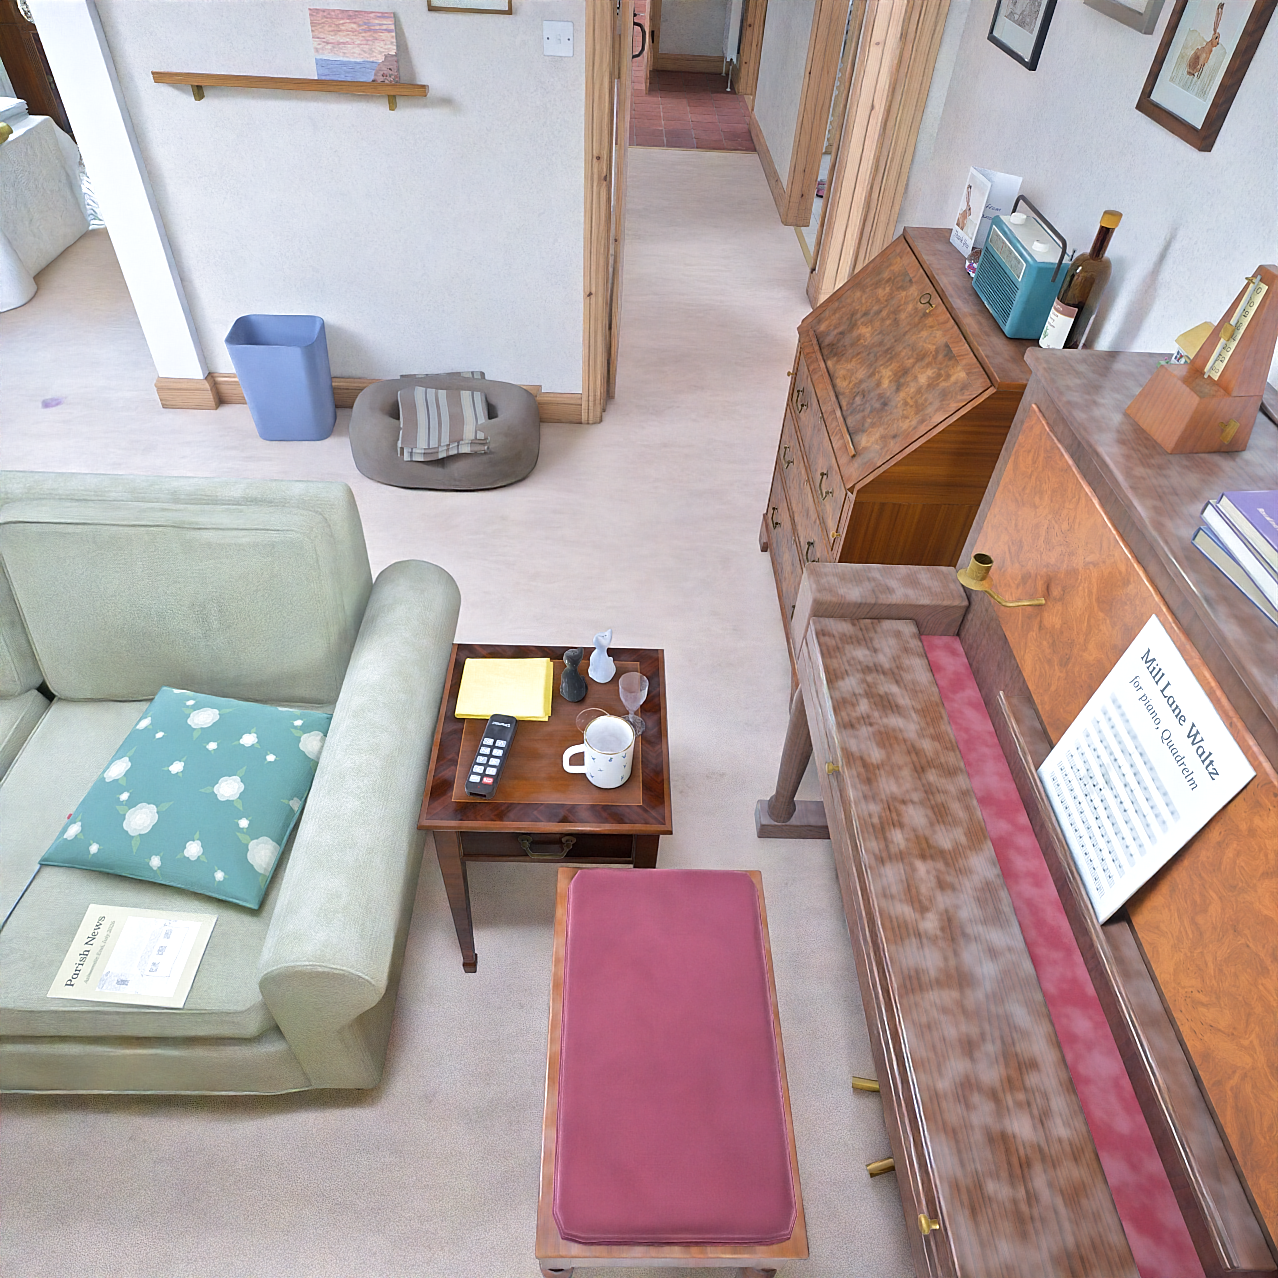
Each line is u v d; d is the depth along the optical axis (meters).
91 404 3.367
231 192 2.902
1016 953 1.137
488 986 1.843
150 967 1.394
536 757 1.548
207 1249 1.500
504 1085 1.707
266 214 2.950
